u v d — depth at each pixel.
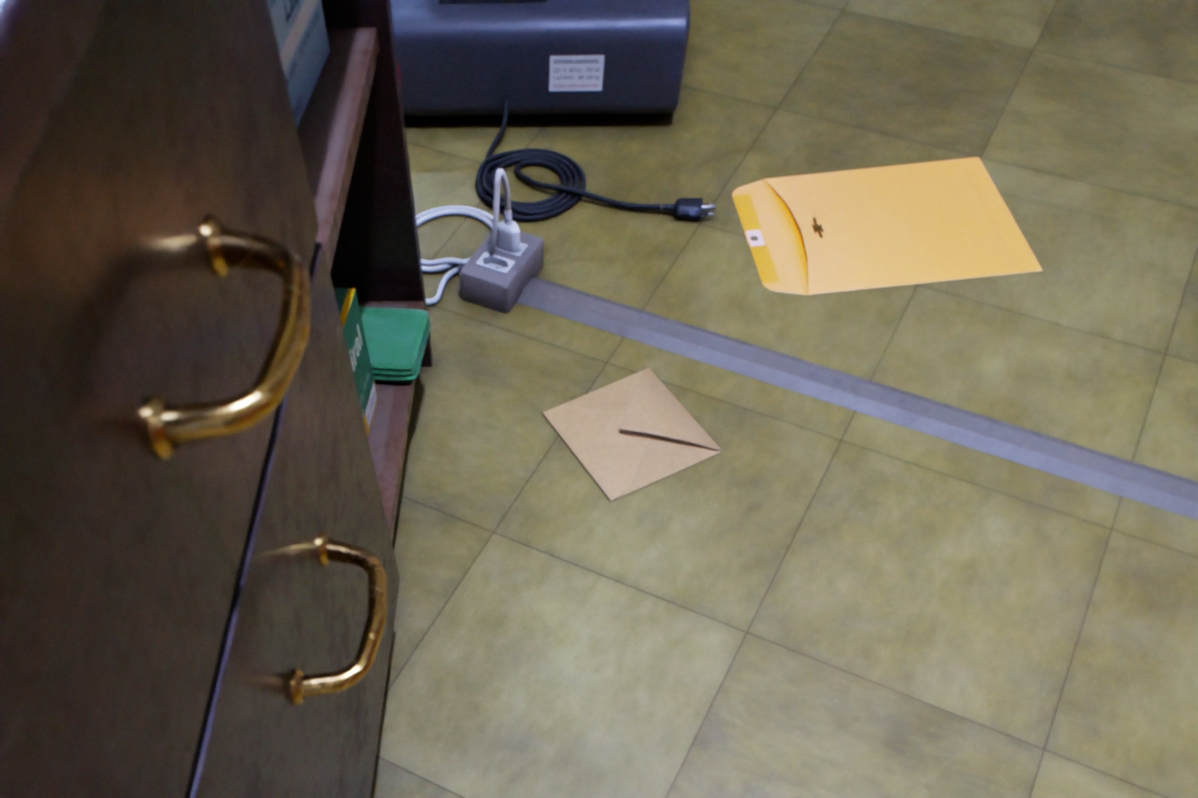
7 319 0.199
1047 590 0.813
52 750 0.225
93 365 0.236
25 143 0.182
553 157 1.126
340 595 0.529
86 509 0.236
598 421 0.924
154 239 0.268
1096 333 0.955
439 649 0.813
